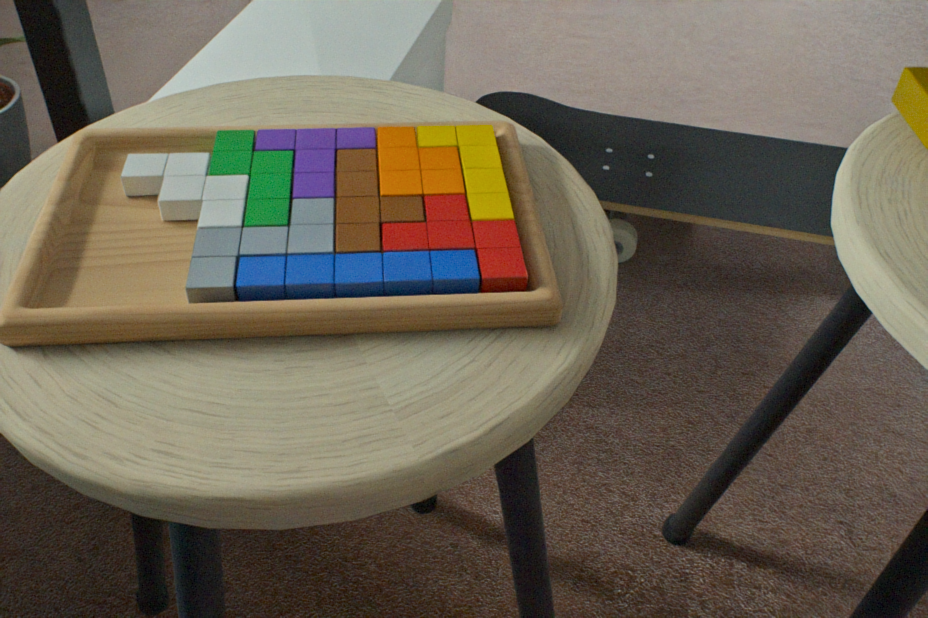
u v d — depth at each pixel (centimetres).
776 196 108.1
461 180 41.2
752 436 67.7
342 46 93.6
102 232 39.6
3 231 40.3
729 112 140.3
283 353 35.0
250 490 30.2
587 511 84.3
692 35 160.2
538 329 36.4
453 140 43.7
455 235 38.1
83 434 31.8
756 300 107.1
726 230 117.4
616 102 141.8
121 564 78.8
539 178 44.5
